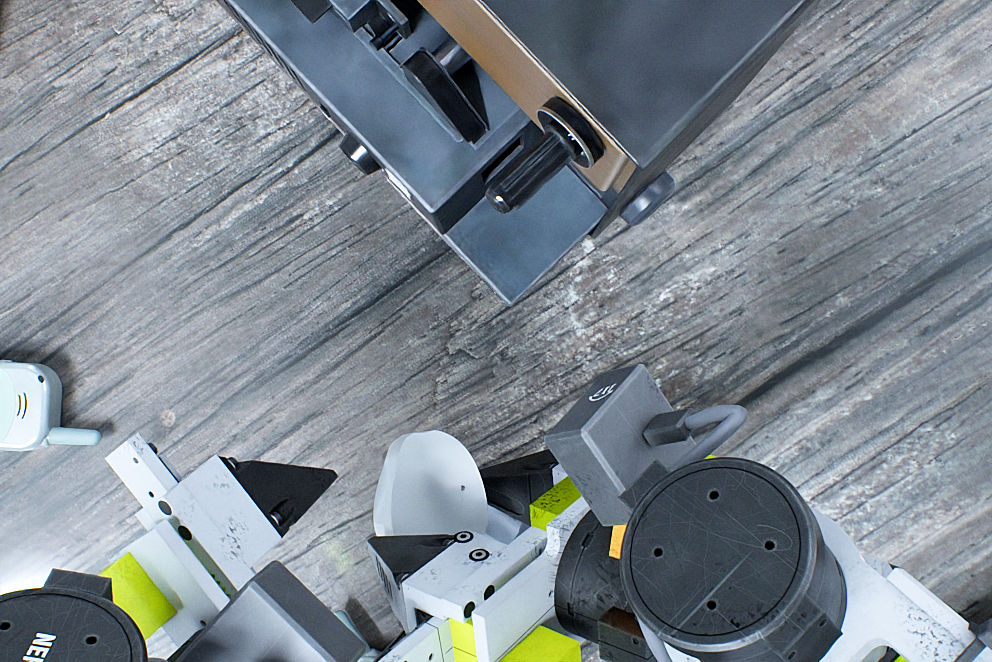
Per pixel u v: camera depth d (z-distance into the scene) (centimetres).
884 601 38.2
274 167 66.3
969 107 66.1
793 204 66.0
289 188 66.2
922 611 37.5
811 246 65.9
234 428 65.8
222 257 66.1
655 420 43.0
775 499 36.3
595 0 42.6
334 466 65.7
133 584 44.9
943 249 65.9
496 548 48.2
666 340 65.8
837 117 66.2
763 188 66.1
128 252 66.2
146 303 66.1
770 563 35.4
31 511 65.7
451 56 54.2
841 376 65.7
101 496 65.7
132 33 66.6
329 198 66.2
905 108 66.2
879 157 66.1
